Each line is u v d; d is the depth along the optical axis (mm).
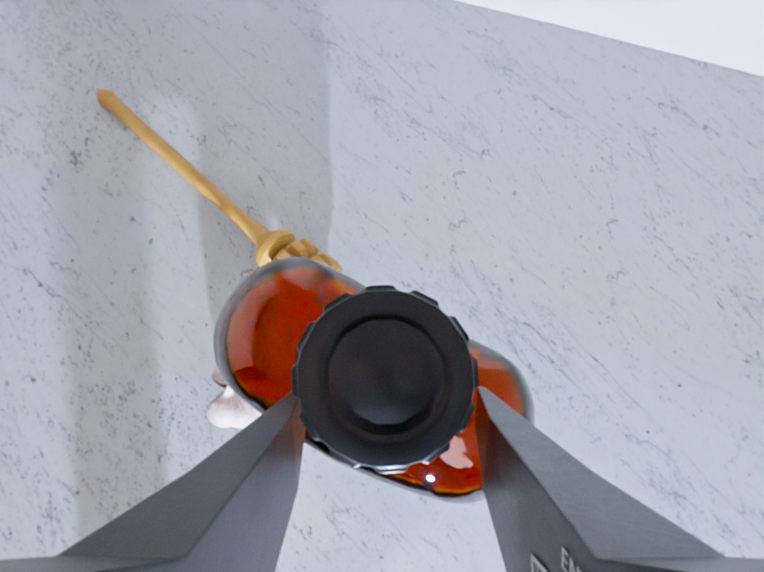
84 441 453
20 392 464
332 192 527
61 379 468
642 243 517
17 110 549
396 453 91
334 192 527
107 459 449
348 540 434
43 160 532
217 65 569
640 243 517
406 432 92
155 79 563
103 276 497
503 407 112
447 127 552
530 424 104
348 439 91
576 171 539
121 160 534
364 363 92
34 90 556
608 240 517
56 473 445
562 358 482
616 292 502
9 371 469
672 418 468
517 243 515
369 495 445
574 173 539
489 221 521
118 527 74
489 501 111
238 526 84
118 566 56
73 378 469
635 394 474
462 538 436
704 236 521
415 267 505
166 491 82
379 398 91
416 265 506
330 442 91
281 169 534
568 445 460
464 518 441
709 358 485
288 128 548
